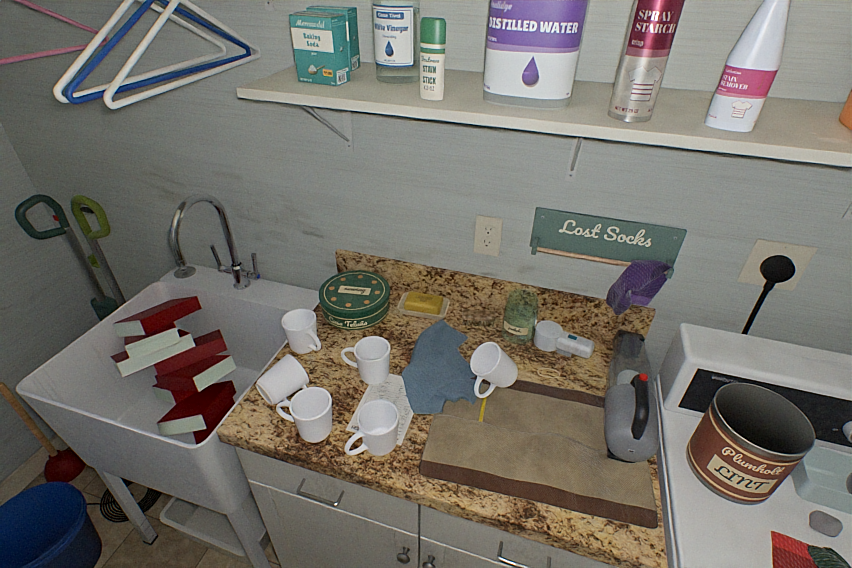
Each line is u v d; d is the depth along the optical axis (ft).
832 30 2.580
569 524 2.740
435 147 3.669
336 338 3.991
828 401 2.959
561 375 3.692
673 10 2.065
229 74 3.849
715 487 2.877
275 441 3.160
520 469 3.001
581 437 3.218
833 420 3.027
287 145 4.070
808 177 3.016
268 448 3.139
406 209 4.074
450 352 3.857
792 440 2.822
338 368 3.711
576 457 3.017
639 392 2.940
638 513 2.769
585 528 2.723
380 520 3.425
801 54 2.678
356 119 3.736
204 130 4.246
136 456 3.785
